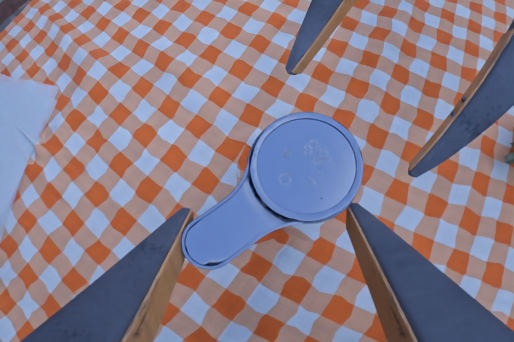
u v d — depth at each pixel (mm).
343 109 242
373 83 250
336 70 270
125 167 222
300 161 129
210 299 149
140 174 218
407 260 72
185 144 235
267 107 252
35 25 345
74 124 249
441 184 185
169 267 85
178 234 103
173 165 222
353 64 272
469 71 248
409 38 282
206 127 244
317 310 138
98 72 281
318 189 119
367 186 196
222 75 278
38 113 259
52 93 275
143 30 324
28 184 208
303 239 173
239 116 247
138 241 180
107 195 205
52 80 286
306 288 150
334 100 250
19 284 146
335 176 122
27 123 251
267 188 121
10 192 201
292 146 135
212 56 294
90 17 346
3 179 209
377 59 267
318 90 258
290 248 168
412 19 297
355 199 190
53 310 135
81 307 55
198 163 223
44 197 199
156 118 253
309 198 116
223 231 107
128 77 280
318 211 112
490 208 161
